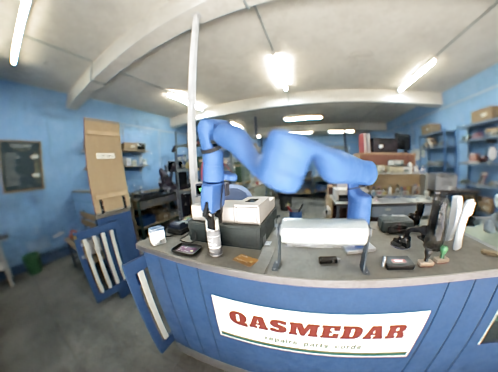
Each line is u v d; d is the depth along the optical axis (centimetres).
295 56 196.4
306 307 49.2
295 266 52.0
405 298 37.6
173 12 91.0
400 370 38.7
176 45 154.6
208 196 53.5
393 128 462.2
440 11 72.9
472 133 162.2
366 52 164.7
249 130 689.0
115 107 272.3
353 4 96.1
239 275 51.8
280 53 190.6
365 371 44.1
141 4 86.9
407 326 37.2
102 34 103.2
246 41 164.4
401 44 131.6
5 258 100.5
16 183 120.3
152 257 70.9
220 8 90.9
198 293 64.1
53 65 111.6
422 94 233.7
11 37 58.8
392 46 139.8
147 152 368.3
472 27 72.7
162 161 417.9
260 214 68.3
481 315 27.0
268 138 28.9
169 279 69.3
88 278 96.8
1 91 91.5
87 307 102.0
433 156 276.1
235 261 57.5
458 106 181.8
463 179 177.5
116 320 98.1
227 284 57.9
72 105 178.8
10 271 101.7
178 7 89.1
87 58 126.3
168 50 160.5
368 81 243.4
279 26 138.6
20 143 122.2
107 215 126.0
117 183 138.1
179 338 79.0
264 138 938.6
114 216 132.3
